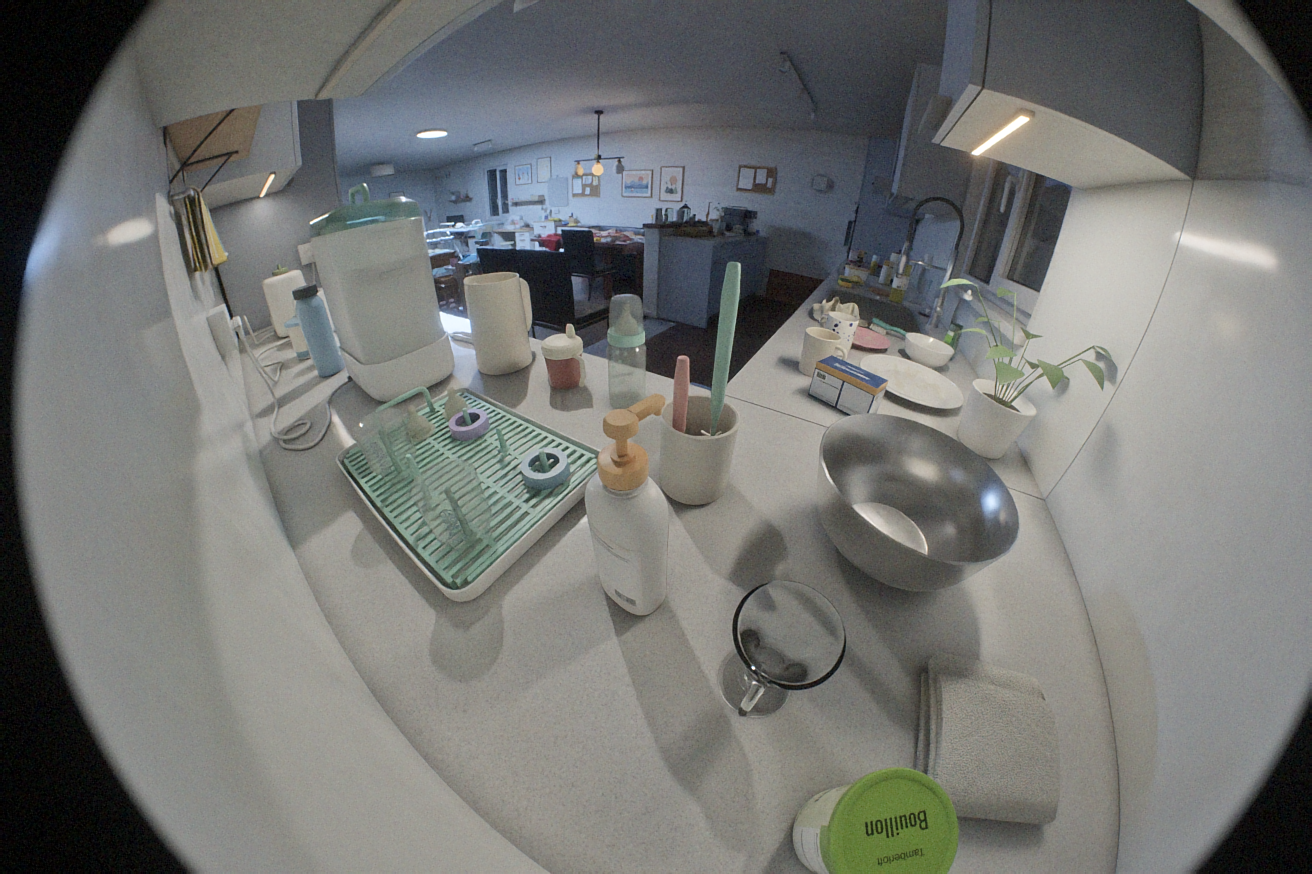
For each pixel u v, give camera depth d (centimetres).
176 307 16.4
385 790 8.8
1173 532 18.0
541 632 26.9
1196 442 17.3
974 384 53.8
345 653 20.3
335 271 39.7
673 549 36.2
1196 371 18.1
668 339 333.5
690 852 14.0
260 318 87.9
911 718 21.3
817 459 50.9
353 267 40.1
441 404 52.0
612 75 241.4
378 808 7.1
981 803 13.0
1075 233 45.3
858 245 315.2
